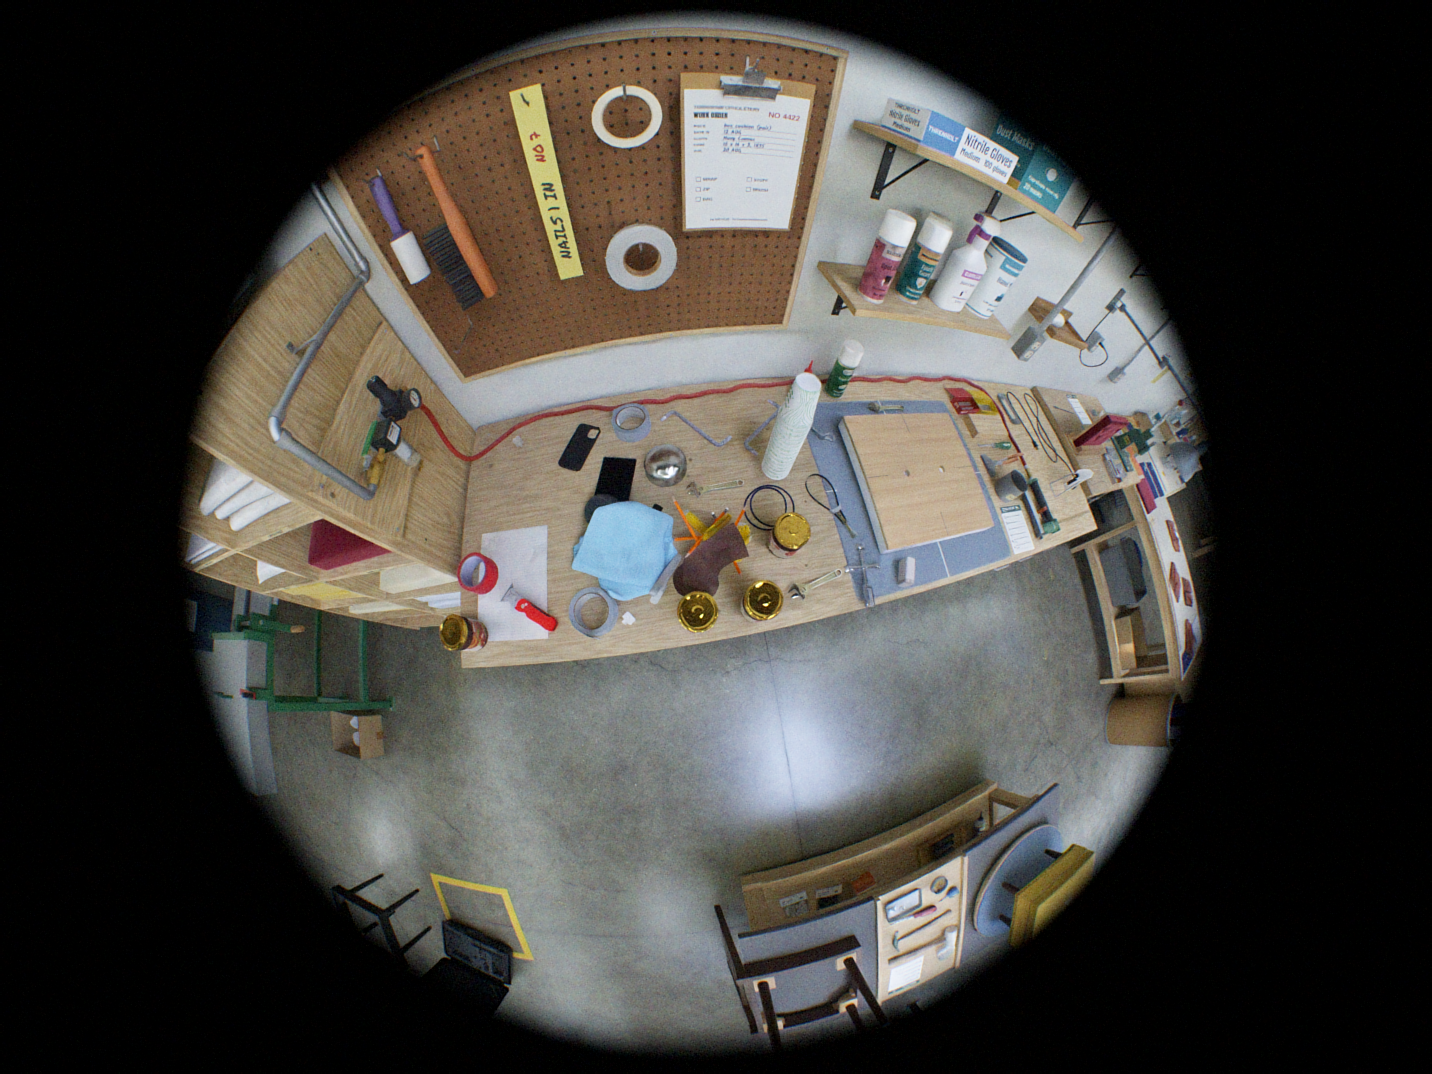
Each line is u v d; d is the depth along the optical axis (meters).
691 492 0.887
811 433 0.967
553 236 0.479
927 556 0.842
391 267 0.410
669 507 0.883
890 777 1.356
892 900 0.719
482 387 0.847
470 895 1.043
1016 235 0.479
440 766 1.326
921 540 0.803
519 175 0.357
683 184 0.431
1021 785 1.242
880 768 1.377
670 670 1.564
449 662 1.532
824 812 1.311
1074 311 0.668
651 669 1.564
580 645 0.764
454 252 0.396
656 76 0.240
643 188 0.444
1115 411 1.339
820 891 1.023
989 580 1.706
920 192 0.446
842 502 0.893
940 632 1.610
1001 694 1.465
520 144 0.302
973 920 0.588
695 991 0.878
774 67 0.227
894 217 0.410
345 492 0.435
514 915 1.029
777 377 1.043
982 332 0.621
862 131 0.338
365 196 0.250
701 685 1.542
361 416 0.472
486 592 0.794
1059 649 1.527
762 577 0.824
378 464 0.478
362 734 1.189
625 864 1.213
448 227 0.350
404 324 0.564
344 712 1.213
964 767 1.336
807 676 1.553
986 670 1.522
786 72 0.234
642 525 0.803
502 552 0.838
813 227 0.569
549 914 1.060
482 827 1.226
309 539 0.624
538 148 0.308
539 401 0.970
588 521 0.826
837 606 0.800
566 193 0.419
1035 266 0.553
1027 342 0.600
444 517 0.795
